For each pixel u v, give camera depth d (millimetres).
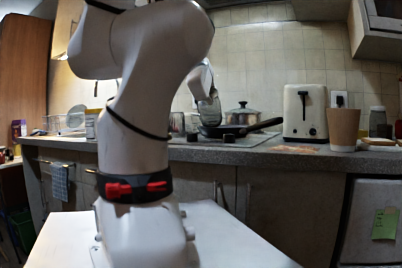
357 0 590
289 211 612
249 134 979
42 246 351
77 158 999
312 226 585
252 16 1134
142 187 315
